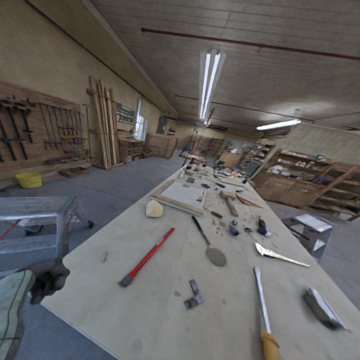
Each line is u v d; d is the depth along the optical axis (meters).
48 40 1.424
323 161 2.637
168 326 0.288
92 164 2.865
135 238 0.496
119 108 2.970
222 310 0.336
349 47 1.467
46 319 0.675
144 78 3.417
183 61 2.443
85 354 0.600
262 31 1.502
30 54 1.343
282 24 1.374
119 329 0.269
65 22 1.493
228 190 1.262
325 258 1.576
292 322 0.343
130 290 0.336
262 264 0.502
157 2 1.429
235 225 0.717
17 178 1.579
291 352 0.289
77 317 0.273
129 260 0.410
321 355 0.294
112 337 0.257
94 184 2.139
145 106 4.029
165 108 5.954
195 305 0.332
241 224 0.739
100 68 2.136
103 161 2.853
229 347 0.277
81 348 0.614
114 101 2.557
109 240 0.464
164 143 5.220
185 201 0.835
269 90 2.833
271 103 3.516
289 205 3.078
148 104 4.165
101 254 0.410
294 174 3.076
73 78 1.819
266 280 0.442
